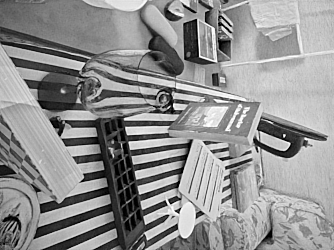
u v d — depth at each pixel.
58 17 0.431
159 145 0.500
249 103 0.500
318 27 1.816
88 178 0.360
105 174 0.385
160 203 0.469
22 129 0.136
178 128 0.512
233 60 2.268
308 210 1.287
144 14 0.591
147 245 0.398
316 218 1.244
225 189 0.684
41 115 0.146
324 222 1.228
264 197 1.508
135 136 0.452
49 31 0.412
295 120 1.750
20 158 0.156
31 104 0.142
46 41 0.406
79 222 0.338
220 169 0.662
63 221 0.321
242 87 2.124
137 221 0.400
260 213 1.317
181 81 0.612
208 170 0.611
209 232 1.093
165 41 0.619
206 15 0.914
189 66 0.758
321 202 1.514
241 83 2.142
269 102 1.919
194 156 0.574
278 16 1.824
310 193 1.567
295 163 1.674
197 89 0.665
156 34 0.626
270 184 1.749
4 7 0.363
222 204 0.654
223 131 0.437
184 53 0.743
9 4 0.369
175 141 0.545
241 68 2.184
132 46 0.569
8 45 0.310
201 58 0.715
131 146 0.439
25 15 0.385
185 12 0.805
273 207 1.380
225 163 0.716
